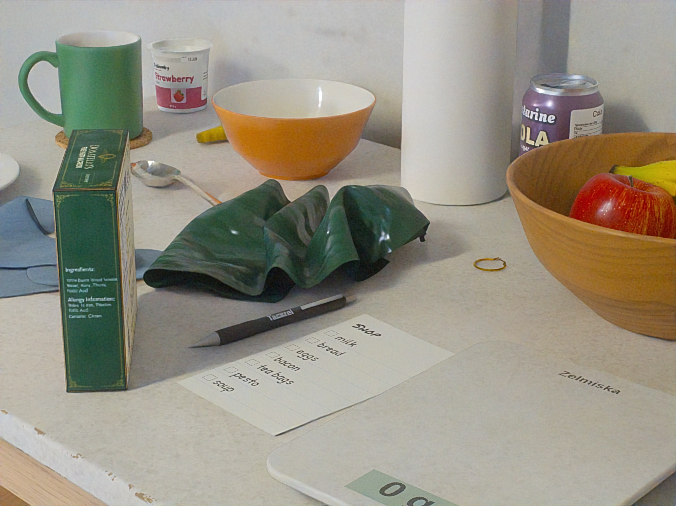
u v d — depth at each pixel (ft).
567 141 3.388
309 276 3.260
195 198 3.918
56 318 3.109
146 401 2.726
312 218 3.565
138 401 2.726
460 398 2.616
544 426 2.512
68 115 4.357
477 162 3.828
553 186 3.334
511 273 3.387
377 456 2.403
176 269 3.234
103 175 2.689
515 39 3.852
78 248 2.651
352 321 3.094
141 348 2.961
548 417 2.545
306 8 4.656
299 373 2.846
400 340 3.004
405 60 3.835
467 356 2.793
